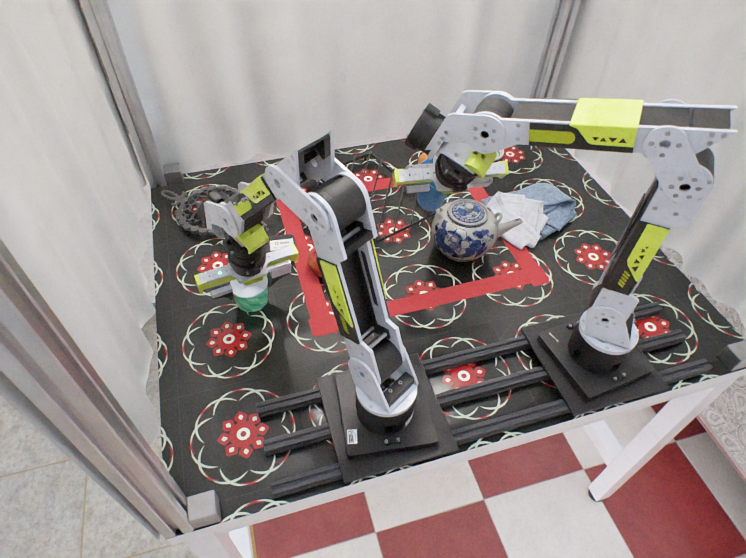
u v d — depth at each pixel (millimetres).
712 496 1549
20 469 1574
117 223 929
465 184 797
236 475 806
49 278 551
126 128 1220
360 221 630
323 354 954
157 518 682
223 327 991
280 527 1476
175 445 836
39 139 658
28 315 374
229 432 852
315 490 792
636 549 1450
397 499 1531
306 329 991
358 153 1369
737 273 993
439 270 1096
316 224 592
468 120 674
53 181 645
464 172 738
